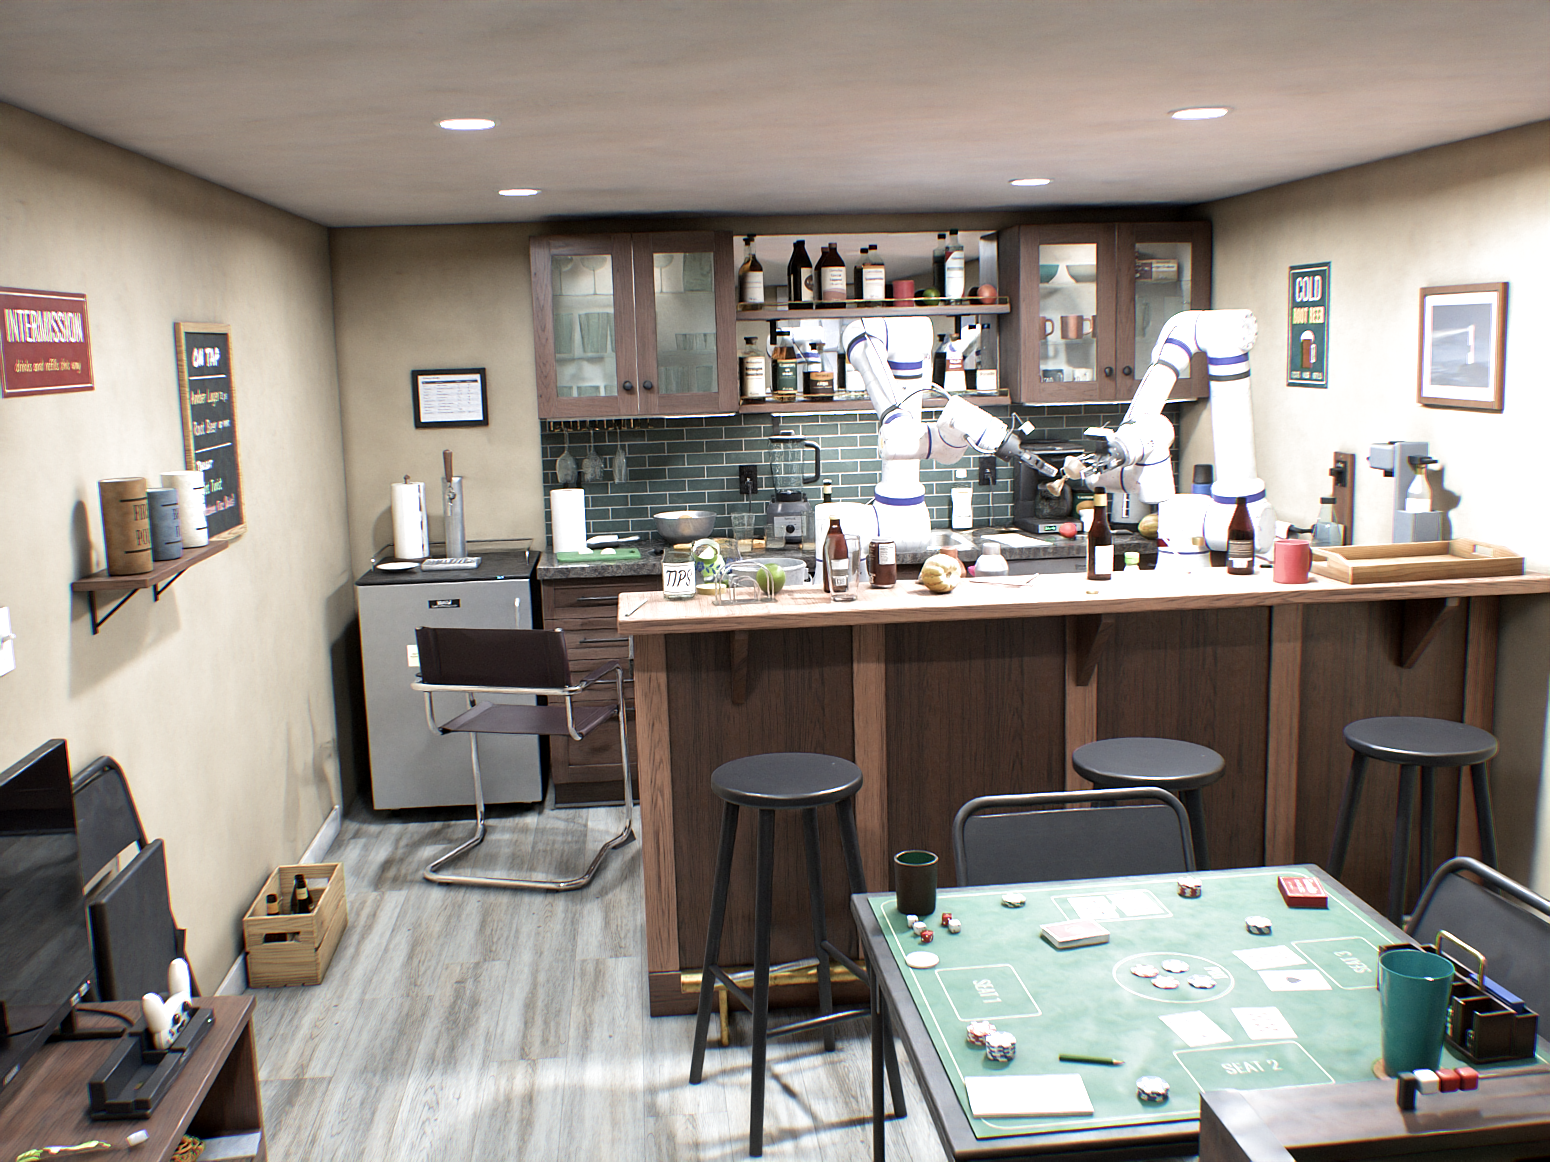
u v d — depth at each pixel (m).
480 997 3.848
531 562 5.463
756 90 2.826
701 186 4.533
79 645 2.911
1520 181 3.560
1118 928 2.396
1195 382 5.589
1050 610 3.388
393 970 4.030
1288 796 3.771
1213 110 3.183
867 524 4.622
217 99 2.708
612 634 5.298
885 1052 3.172
